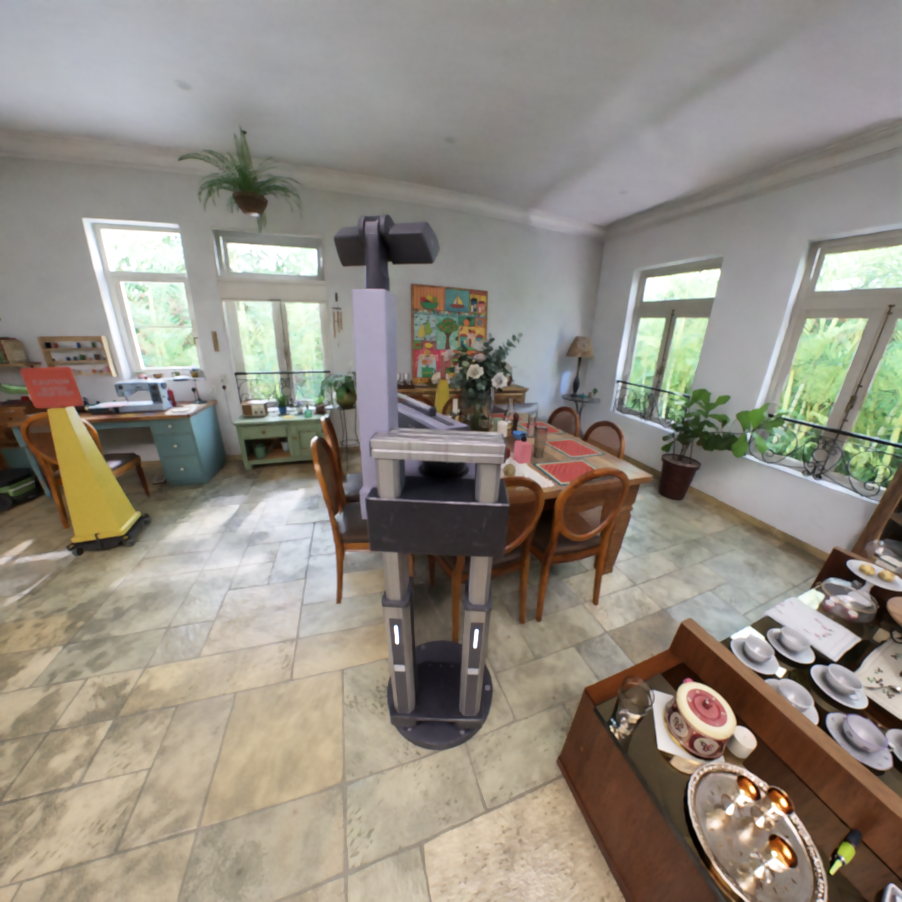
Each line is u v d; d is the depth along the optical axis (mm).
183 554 2059
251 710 1208
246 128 2216
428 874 820
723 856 565
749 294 2697
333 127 2238
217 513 2573
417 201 3357
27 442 1941
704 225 2992
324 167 2843
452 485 892
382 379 752
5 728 1014
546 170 2773
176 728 1109
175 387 3190
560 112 1988
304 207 3042
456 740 1138
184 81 1722
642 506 3108
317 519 2610
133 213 2578
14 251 2360
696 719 738
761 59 1404
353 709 1257
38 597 1587
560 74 1667
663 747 765
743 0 1148
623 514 1969
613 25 1340
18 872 711
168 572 1887
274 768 1033
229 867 792
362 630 1639
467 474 991
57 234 2431
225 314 3214
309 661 1443
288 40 1483
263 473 3370
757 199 2521
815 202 2159
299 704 1253
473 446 749
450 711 1146
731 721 730
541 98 1872
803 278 2389
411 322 3799
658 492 3428
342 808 950
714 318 3030
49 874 720
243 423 3207
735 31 1286
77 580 1737
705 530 2716
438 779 1048
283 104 1972
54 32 1331
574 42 1453
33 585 1660
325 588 1901
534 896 786
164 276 2918
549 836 910
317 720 1202
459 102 1954
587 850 879
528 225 3881
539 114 2026
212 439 3236
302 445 3534
